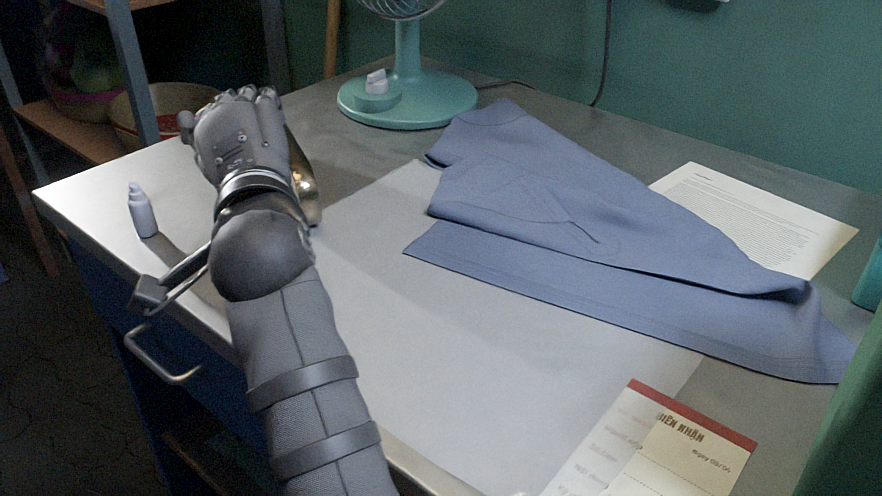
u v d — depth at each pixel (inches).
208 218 28.42
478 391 20.56
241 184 19.10
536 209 28.82
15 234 82.22
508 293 24.53
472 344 22.28
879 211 29.70
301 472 15.74
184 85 62.19
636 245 26.71
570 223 28.01
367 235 27.51
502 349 22.10
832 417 16.34
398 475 18.33
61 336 67.29
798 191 31.06
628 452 18.58
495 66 43.55
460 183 30.83
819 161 33.09
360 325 22.98
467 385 20.77
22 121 67.46
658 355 21.94
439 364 21.50
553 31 39.63
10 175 67.24
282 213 18.27
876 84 29.98
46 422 58.22
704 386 20.85
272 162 20.87
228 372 25.04
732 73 33.97
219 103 22.42
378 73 35.98
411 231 27.80
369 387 20.64
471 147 34.06
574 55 39.44
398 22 35.98
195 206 29.20
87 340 66.88
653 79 36.90
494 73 43.86
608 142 34.98
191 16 64.45
